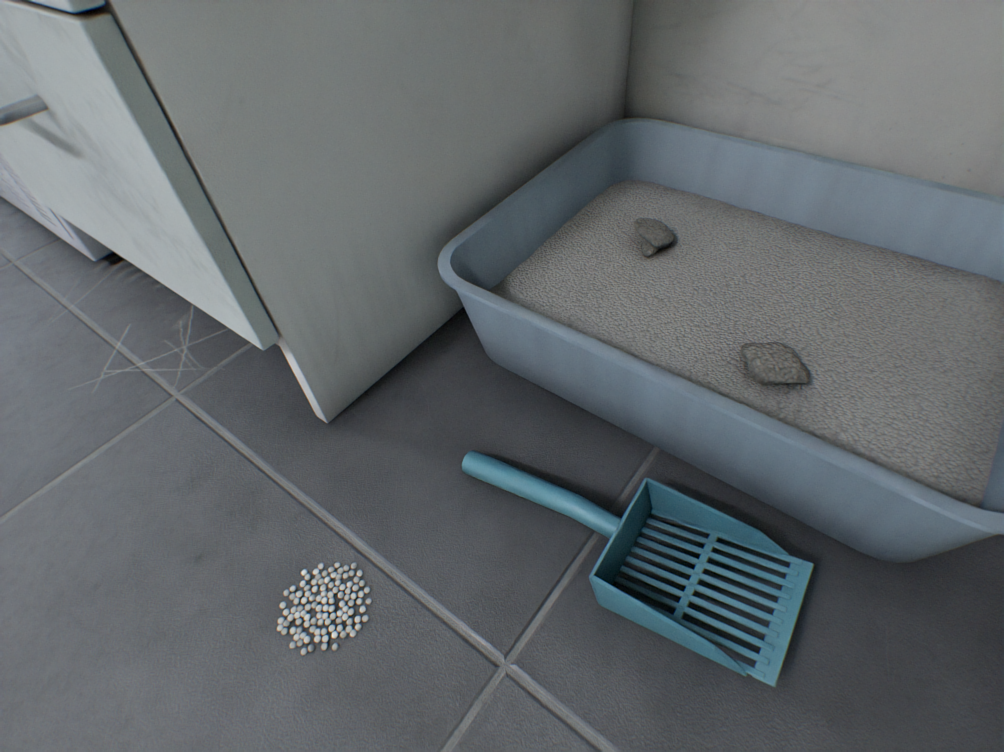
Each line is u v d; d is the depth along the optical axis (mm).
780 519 454
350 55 406
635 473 493
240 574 457
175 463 538
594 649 399
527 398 560
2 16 343
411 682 394
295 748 372
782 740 355
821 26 578
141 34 302
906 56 552
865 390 472
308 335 487
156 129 328
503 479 469
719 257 607
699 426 434
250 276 421
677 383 403
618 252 627
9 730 392
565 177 641
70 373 635
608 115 741
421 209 533
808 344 512
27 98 395
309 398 538
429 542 464
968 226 543
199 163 354
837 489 385
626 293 576
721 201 676
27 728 392
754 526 452
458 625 417
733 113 686
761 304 552
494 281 600
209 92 341
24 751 383
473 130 544
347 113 424
